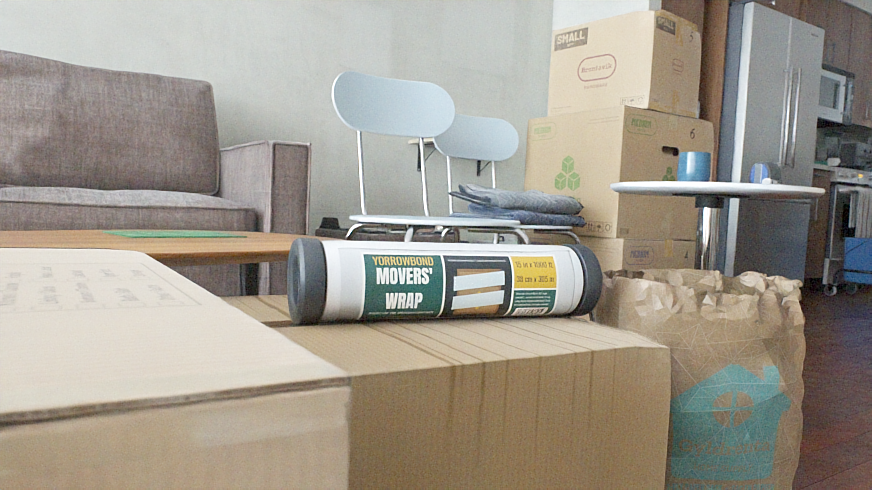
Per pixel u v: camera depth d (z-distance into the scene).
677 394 0.926
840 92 4.981
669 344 0.930
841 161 5.525
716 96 3.692
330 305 0.792
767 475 0.965
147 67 2.576
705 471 0.961
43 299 0.426
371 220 1.354
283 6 2.867
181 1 2.628
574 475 0.736
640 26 2.016
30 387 0.236
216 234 1.378
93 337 0.322
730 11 3.654
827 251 4.587
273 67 2.864
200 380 0.257
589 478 0.749
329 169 3.054
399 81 1.719
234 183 2.300
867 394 1.836
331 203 3.074
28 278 0.527
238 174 2.257
